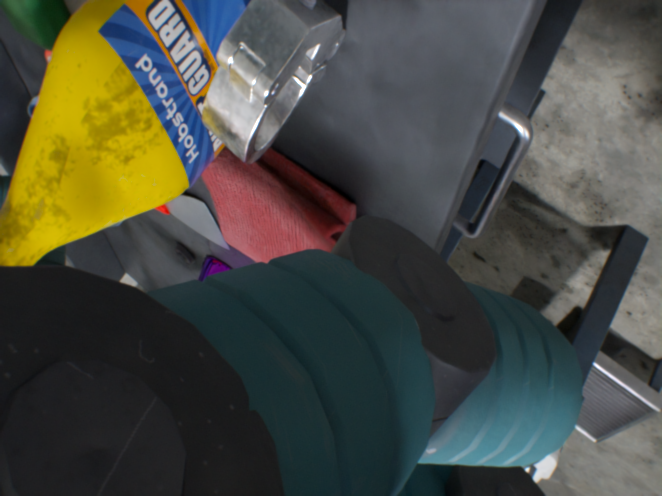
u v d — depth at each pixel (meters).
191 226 0.746
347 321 0.063
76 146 0.298
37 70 0.741
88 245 1.126
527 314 0.101
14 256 0.294
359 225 0.082
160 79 0.313
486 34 0.277
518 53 0.280
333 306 0.063
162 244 0.926
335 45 0.333
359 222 0.083
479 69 0.293
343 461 0.054
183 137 0.334
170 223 0.820
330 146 0.427
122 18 0.298
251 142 0.293
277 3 0.267
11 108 0.815
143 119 0.312
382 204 0.435
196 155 0.347
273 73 0.264
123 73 0.299
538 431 0.096
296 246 0.532
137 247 1.054
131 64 0.300
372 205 0.445
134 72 0.302
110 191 0.318
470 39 0.284
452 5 0.278
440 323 0.077
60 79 0.294
